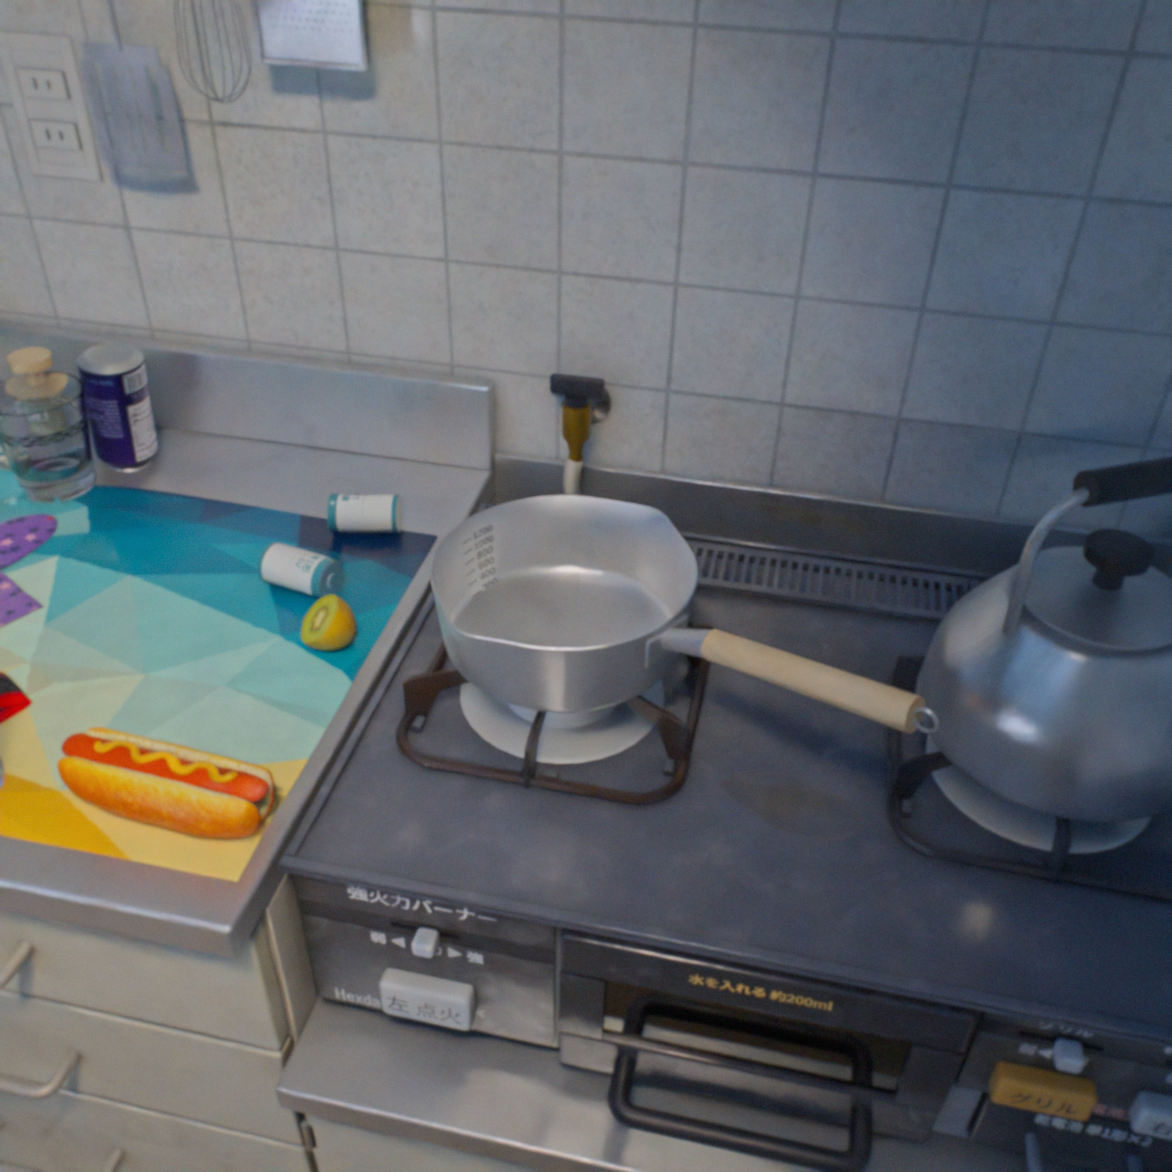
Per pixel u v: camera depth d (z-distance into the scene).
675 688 0.912
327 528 1.078
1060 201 0.917
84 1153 1.025
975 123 0.897
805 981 0.708
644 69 0.926
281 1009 0.828
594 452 1.149
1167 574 1.077
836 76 0.898
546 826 0.793
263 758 0.834
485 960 0.782
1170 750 0.715
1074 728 0.714
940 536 1.110
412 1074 0.838
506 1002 0.806
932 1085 0.737
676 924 0.730
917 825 0.802
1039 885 0.761
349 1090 0.827
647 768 0.840
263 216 1.075
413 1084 0.832
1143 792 0.727
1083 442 1.031
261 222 1.079
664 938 0.716
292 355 1.159
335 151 1.023
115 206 1.103
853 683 0.683
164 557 1.035
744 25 0.891
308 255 1.089
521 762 0.843
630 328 1.061
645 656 0.779
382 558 1.041
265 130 1.025
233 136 1.035
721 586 1.012
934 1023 0.700
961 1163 0.794
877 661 0.945
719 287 1.020
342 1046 0.855
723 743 0.863
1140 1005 0.690
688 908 0.740
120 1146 0.999
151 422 1.141
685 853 0.777
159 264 1.130
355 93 0.988
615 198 0.993
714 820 0.801
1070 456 1.042
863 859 0.776
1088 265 0.941
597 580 0.934
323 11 0.902
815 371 1.047
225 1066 0.869
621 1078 0.781
